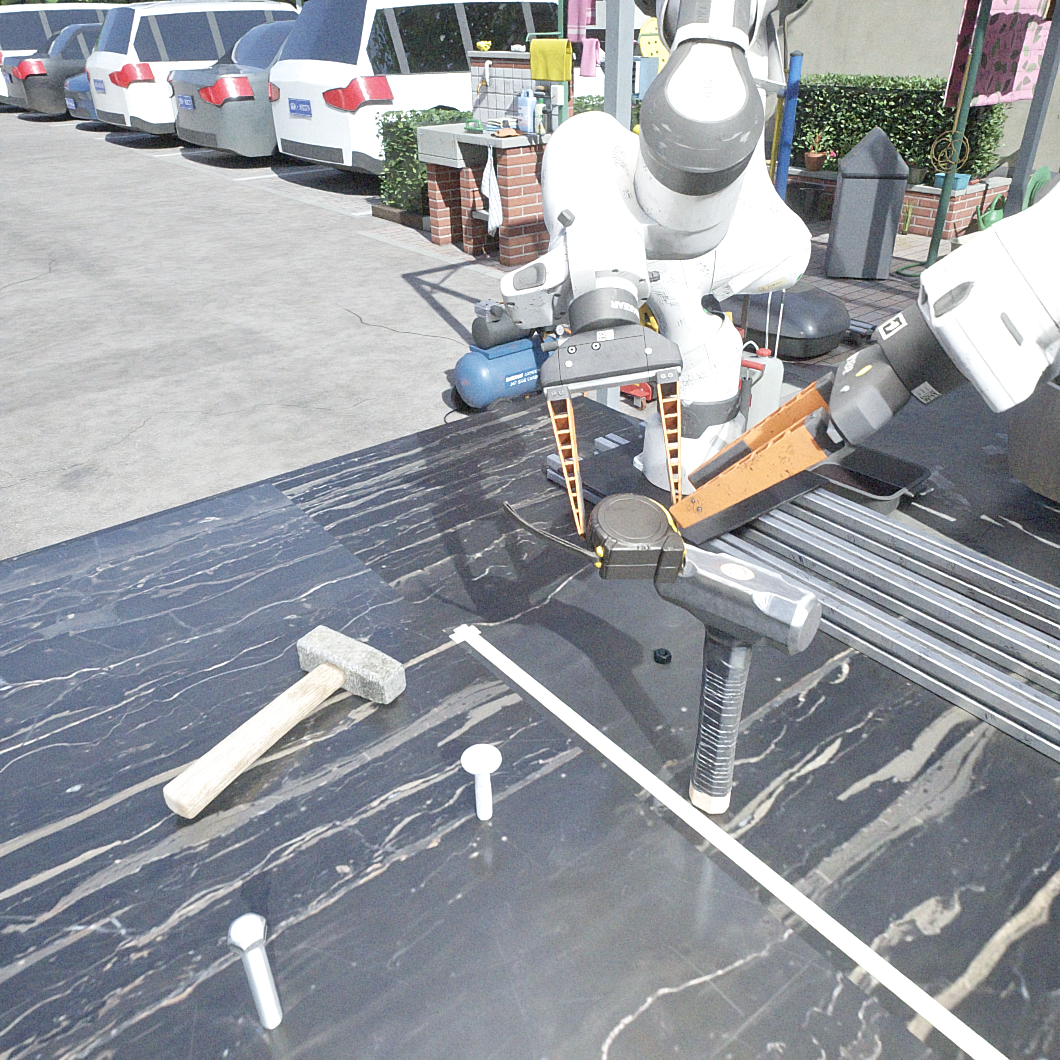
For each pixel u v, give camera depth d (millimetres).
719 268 1129
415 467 1479
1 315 5090
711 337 1180
